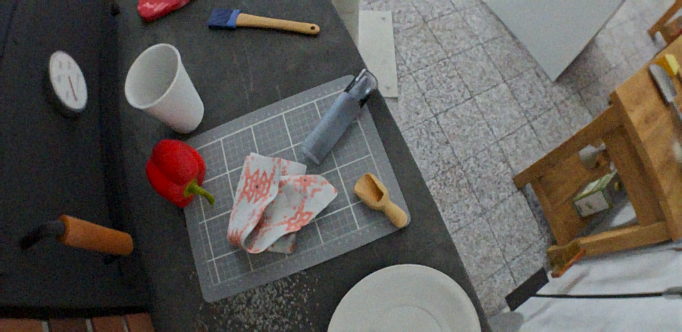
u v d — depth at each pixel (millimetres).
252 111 455
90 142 341
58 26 303
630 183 750
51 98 267
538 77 1623
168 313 364
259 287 380
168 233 398
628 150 729
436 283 366
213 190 416
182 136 444
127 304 306
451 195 1416
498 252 1331
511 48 1682
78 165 300
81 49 361
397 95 1557
